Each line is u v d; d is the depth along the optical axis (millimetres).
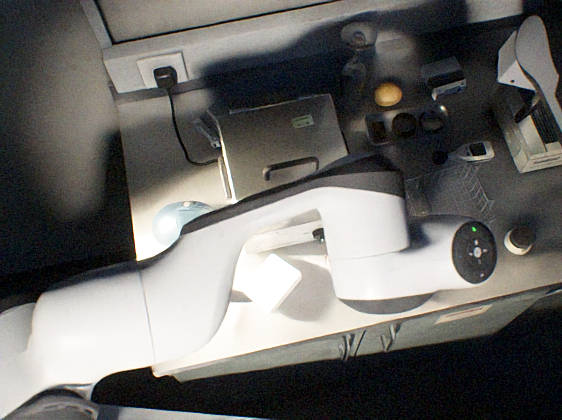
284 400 1906
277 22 1175
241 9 1175
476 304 1164
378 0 1188
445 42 1376
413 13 1217
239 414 1894
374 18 1206
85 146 1472
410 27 1254
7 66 1178
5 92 1243
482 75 1337
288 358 1362
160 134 1305
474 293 1144
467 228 679
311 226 1118
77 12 1095
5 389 626
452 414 1873
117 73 1190
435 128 1283
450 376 1918
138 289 616
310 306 1144
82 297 609
